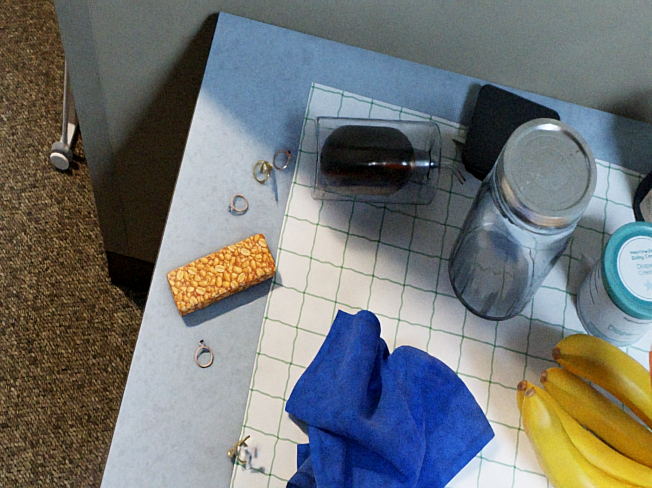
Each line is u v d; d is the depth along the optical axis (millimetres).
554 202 744
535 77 995
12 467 1620
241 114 971
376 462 824
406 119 970
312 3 995
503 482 849
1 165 1809
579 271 916
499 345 891
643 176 951
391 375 843
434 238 926
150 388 874
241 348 888
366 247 923
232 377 879
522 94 982
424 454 852
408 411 820
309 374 870
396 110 973
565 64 967
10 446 1632
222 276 896
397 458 801
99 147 1356
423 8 957
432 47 1000
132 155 1353
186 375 879
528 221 749
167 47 1124
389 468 819
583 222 933
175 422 864
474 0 929
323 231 928
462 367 884
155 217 1491
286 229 928
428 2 948
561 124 763
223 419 866
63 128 1738
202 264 900
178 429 862
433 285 910
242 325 896
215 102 975
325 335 892
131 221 1525
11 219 1772
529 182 749
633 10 884
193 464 852
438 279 912
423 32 985
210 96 977
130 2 1075
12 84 1868
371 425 806
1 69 1879
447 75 989
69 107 1762
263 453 854
